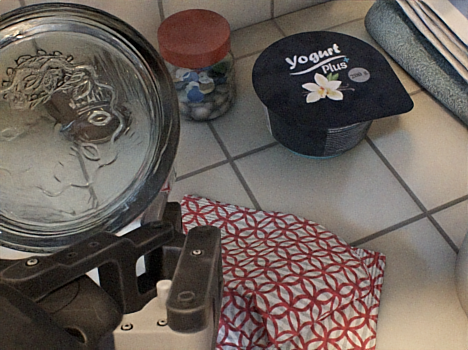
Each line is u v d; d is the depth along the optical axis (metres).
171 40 0.448
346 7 0.585
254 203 0.440
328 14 0.579
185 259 0.191
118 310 0.171
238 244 0.409
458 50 0.447
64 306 0.168
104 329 0.163
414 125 0.482
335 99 0.421
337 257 0.387
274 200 0.441
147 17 0.516
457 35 0.440
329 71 0.440
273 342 0.346
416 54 0.496
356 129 0.425
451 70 0.474
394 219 0.426
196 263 0.188
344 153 0.467
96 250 0.189
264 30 0.568
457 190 0.439
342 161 0.462
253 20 0.569
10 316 0.133
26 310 0.138
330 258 0.385
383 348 0.366
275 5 0.566
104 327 0.163
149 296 0.211
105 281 0.204
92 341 0.158
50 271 0.174
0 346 0.124
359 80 0.432
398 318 0.378
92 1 0.483
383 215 0.428
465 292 0.369
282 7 0.572
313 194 0.443
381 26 0.525
